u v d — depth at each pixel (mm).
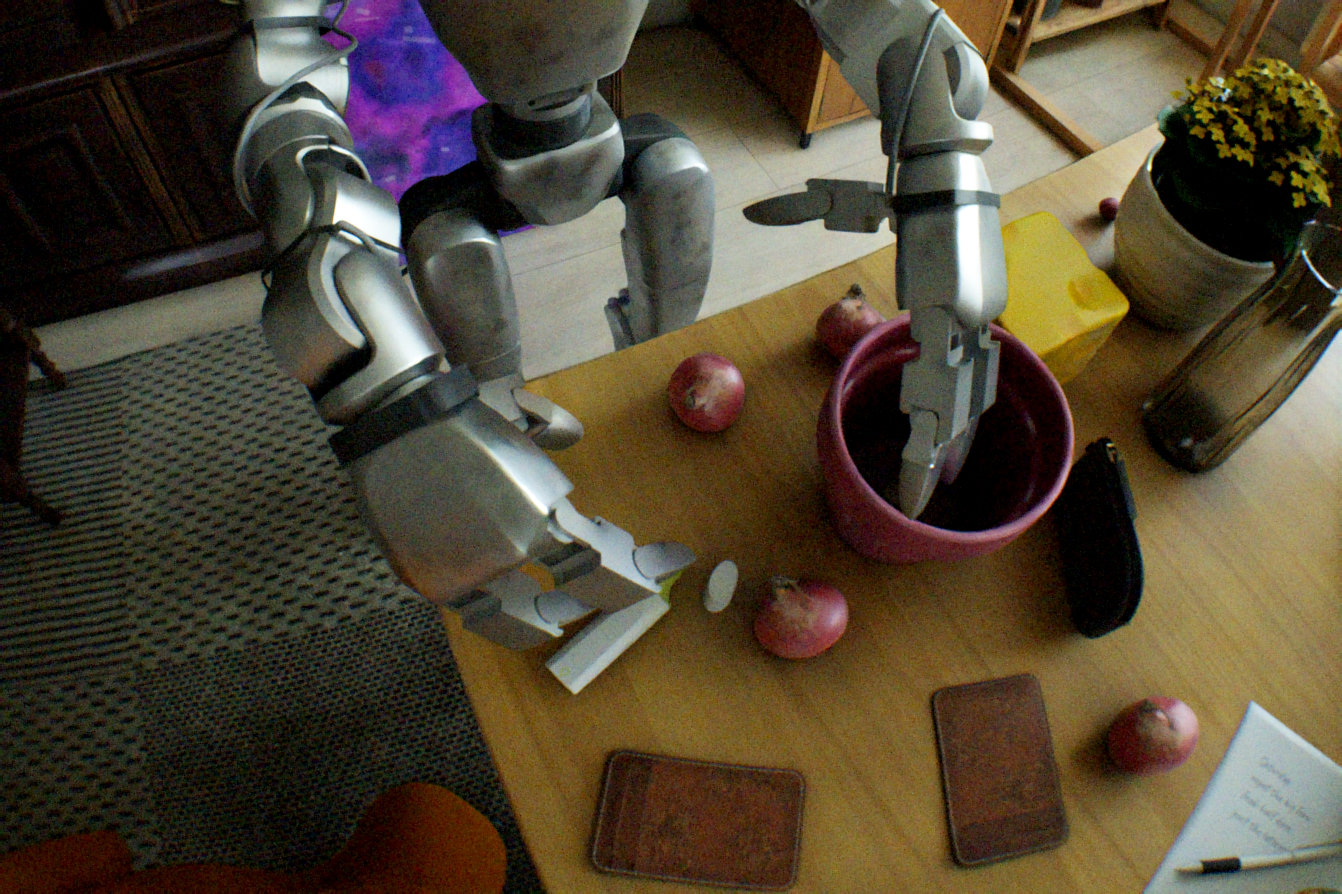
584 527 264
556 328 1400
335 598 960
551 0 555
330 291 274
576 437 360
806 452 472
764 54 1879
